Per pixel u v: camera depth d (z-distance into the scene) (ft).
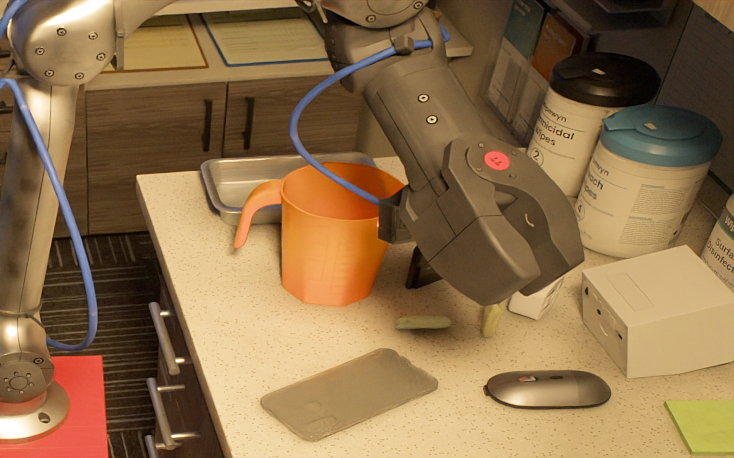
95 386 4.003
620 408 3.913
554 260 2.862
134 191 8.999
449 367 4.088
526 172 2.884
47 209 3.263
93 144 8.645
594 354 4.124
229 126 8.651
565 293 4.392
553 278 2.896
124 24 2.846
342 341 4.208
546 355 4.126
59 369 4.074
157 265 9.314
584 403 3.896
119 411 8.039
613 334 3.989
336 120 8.708
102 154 8.718
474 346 4.171
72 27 2.809
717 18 2.885
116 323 8.769
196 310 4.362
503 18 6.485
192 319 4.322
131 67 8.530
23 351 3.507
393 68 3.027
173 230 4.762
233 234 4.732
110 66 8.549
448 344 4.183
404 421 3.888
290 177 4.247
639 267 4.007
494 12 6.581
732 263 4.148
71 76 2.907
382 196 4.287
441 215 2.935
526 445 3.791
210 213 4.850
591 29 5.008
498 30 6.560
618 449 3.769
